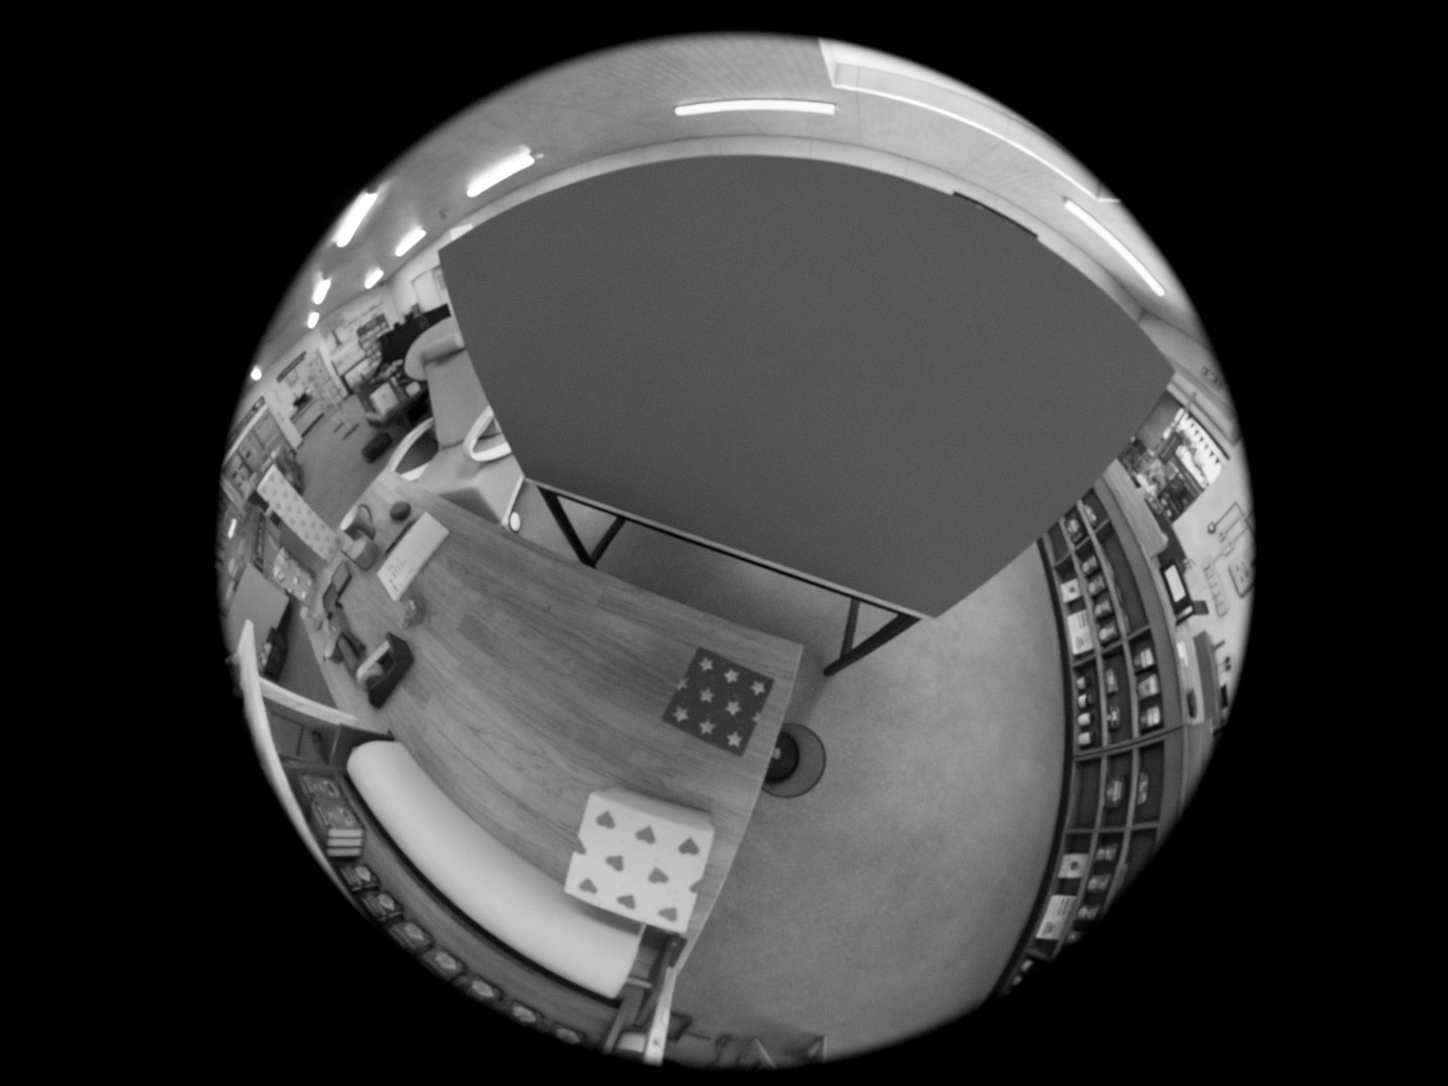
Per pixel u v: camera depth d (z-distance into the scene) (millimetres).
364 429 2510
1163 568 639
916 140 816
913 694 1240
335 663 296
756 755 366
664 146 1707
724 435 467
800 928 629
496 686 375
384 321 2345
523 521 1652
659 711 391
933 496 405
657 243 248
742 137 1533
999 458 309
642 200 201
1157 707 436
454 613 429
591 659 422
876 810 942
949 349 245
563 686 394
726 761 359
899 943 509
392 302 3838
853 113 702
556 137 913
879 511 471
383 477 626
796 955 537
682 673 425
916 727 1149
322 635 313
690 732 323
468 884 132
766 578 1553
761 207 192
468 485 1171
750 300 287
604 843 213
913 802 948
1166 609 536
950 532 440
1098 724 832
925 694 1238
